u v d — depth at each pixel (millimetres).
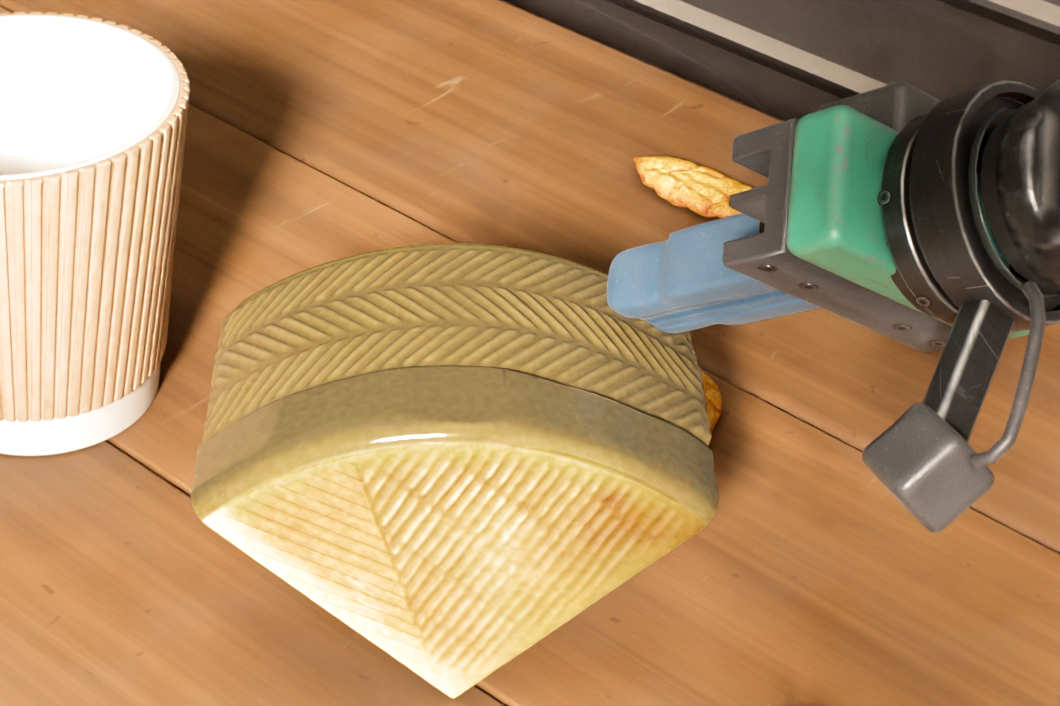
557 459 521
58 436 644
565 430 524
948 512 458
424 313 556
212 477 531
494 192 784
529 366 543
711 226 539
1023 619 603
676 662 584
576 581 545
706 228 540
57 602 596
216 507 528
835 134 479
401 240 755
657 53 1035
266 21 891
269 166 793
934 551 626
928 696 576
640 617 598
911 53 930
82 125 668
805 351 707
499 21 898
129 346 638
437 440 517
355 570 540
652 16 1017
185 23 887
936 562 622
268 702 567
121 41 648
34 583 602
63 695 566
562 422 526
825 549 625
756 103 1005
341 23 891
